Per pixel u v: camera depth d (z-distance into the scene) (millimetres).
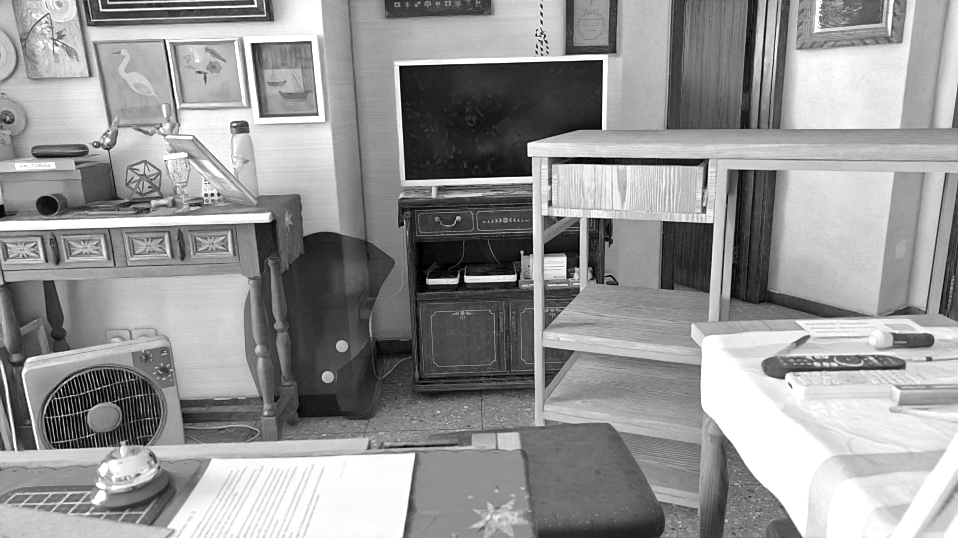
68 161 2068
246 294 2397
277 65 2192
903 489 730
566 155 1741
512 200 2364
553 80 2355
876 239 3074
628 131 2079
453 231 2411
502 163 2423
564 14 2673
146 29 2169
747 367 1043
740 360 1068
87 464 1026
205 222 1930
